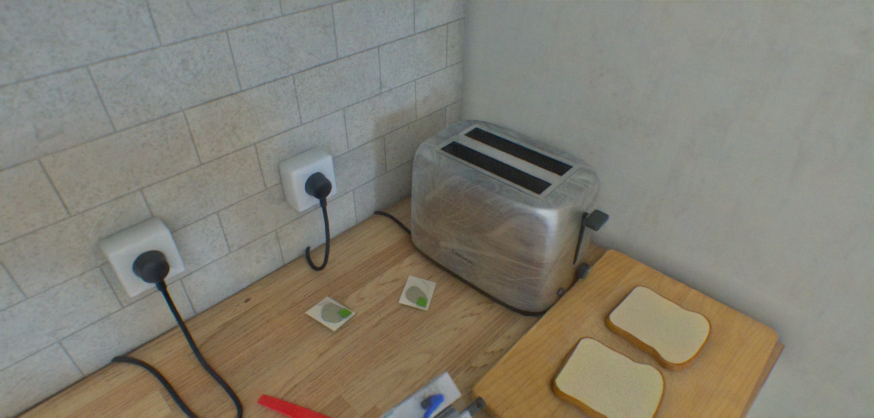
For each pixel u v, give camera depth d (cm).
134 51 51.9
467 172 67.2
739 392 59.6
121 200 57.8
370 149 82.8
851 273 58.8
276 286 77.2
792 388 70.6
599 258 78.3
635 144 72.0
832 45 51.0
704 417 57.2
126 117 54.2
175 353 67.6
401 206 93.0
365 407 61.0
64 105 49.7
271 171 70.8
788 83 55.2
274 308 73.7
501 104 87.4
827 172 56.2
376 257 82.1
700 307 70.1
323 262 76.9
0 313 54.1
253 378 64.4
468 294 75.5
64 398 62.4
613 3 65.4
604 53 69.4
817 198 58.0
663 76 64.8
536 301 69.2
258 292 76.3
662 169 70.6
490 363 65.8
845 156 54.3
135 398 62.3
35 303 56.2
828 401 67.6
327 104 72.5
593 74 72.0
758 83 57.3
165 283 60.6
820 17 50.7
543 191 63.5
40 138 49.5
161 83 55.2
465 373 64.6
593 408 56.8
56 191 52.6
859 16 48.6
